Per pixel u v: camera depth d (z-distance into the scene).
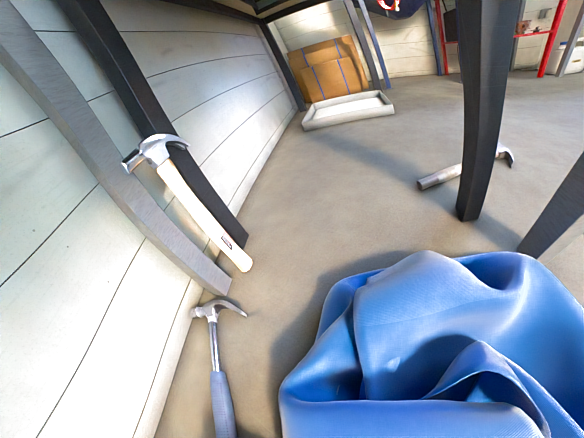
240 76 0.672
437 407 0.081
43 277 0.119
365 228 0.388
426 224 0.330
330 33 1.196
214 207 0.408
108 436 0.114
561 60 0.430
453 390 0.119
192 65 0.424
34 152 0.116
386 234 0.357
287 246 0.435
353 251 0.362
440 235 0.300
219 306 0.362
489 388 0.092
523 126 0.359
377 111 0.749
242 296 0.380
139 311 0.256
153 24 0.266
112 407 0.138
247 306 0.359
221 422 0.170
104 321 0.185
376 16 0.976
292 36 1.269
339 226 0.419
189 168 0.350
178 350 0.304
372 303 0.181
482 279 0.183
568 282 0.116
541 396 0.059
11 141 0.091
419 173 0.431
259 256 0.445
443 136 0.499
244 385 0.236
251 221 0.551
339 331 0.190
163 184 0.362
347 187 0.499
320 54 1.111
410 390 0.150
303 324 0.296
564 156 0.221
